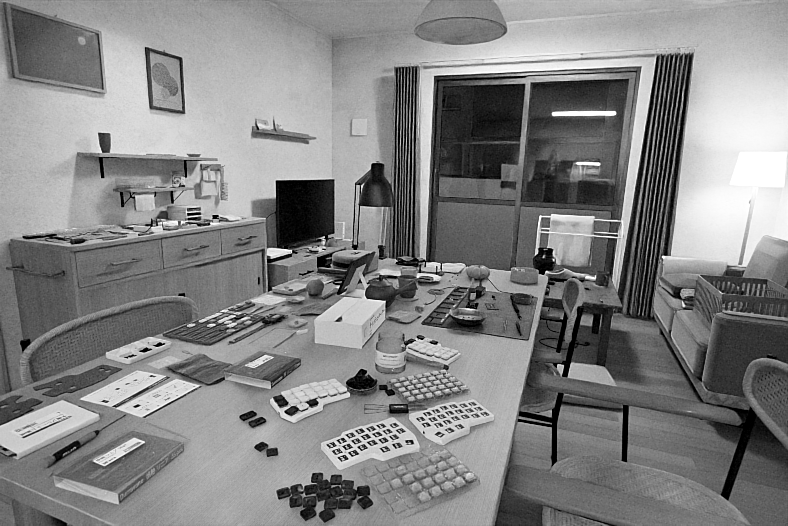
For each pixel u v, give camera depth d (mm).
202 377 917
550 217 3589
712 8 3267
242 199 3401
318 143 4330
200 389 874
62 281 1905
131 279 2132
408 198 4250
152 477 626
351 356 1047
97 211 2360
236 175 3314
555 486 782
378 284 1401
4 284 1998
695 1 3216
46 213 2130
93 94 2280
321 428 755
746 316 1963
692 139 3454
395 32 4122
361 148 4461
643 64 3482
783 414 911
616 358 2875
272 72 3580
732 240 3479
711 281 2495
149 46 2546
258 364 937
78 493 592
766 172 2991
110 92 2361
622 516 718
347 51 4332
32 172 2057
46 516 794
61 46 2108
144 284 2205
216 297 2706
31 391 847
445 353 1042
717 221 3492
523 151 3948
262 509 574
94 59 2257
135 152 2531
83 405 804
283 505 582
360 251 1977
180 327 1182
